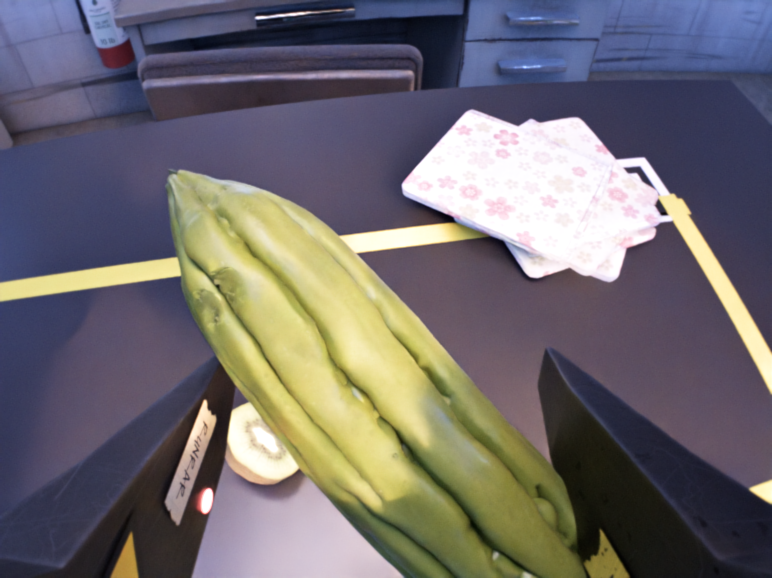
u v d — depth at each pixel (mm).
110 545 63
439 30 1595
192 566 88
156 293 475
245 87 758
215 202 93
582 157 532
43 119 2045
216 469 97
